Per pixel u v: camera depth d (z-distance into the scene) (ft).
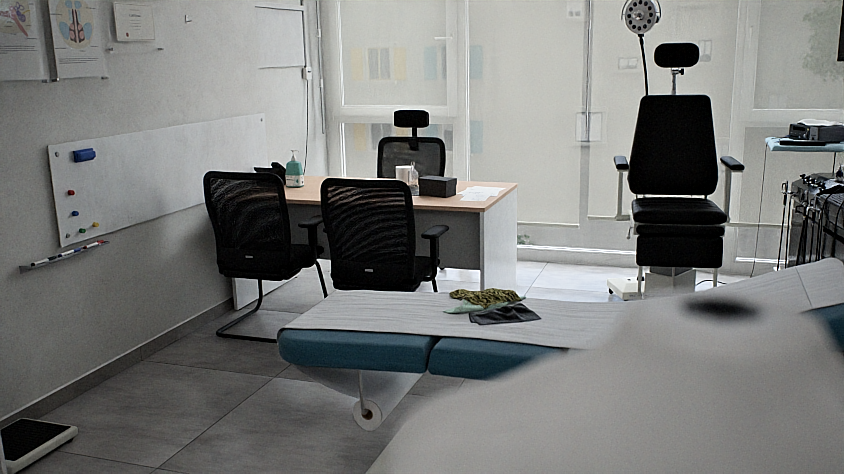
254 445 10.742
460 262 14.810
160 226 14.167
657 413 1.491
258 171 16.726
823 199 13.323
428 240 14.917
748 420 1.426
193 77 14.846
